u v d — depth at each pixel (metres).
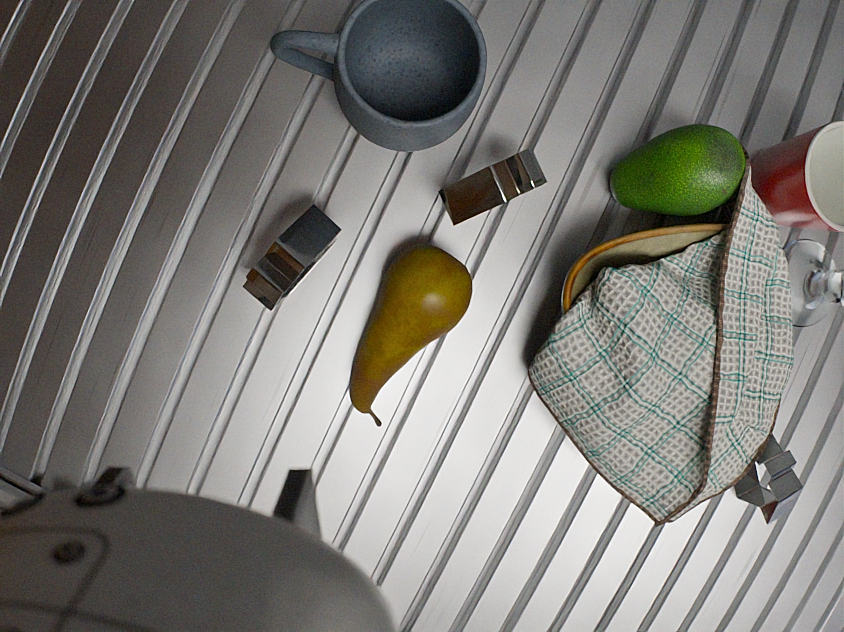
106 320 0.445
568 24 0.457
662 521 0.428
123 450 0.455
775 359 0.418
